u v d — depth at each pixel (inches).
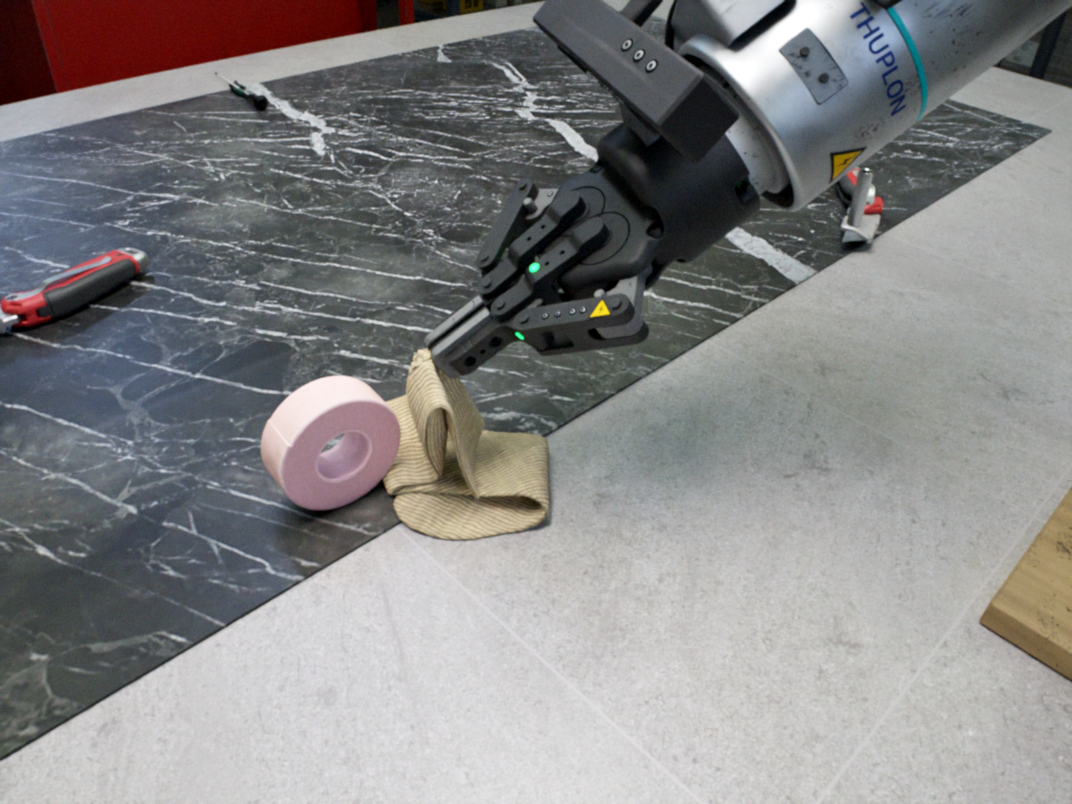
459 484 17.78
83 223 27.30
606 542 17.08
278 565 16.11
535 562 16.58
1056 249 29.11
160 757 12.94
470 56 44.50
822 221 29.69
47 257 25.39
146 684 13.97
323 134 34.44
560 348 15.58
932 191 32.50
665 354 22.47
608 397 20.90
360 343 22.29
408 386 16.37
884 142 15.06
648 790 12.91
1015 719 14.08
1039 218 31.21
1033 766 13.38
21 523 16.62
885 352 23.19
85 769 12.70
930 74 14.06
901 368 22.59
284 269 25.30
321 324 22.95
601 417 20.34
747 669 14.77
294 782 12.75
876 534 17.55
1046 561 16.15
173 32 49.64
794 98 13.78
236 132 34.33
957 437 20.29
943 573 16.73
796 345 23.27
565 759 13.28
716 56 14.14
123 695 13.78
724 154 14.40
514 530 17.14
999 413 21.15
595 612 15.66
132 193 29.28
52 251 25.71
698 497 18.25
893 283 26.43
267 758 13.04
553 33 14.50
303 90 38.96
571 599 15.88
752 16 13.70
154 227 27.23
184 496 17.47
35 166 30.99
